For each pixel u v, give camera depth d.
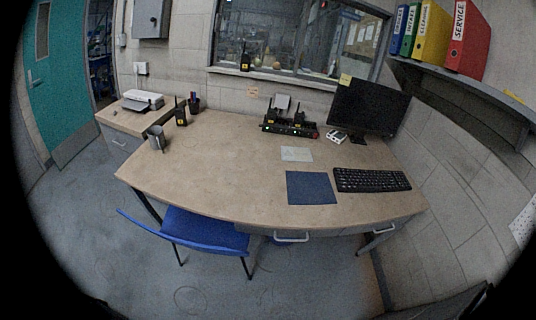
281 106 0.988
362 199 0.542
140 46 0.806
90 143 0.968
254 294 0.500
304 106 1.028
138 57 0.838
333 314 0.375
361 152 0.856
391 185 0.597
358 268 0.694
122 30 0.710
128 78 0.899
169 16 0.740
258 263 0.713
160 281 0.362
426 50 0.519
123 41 0.738
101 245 0.293
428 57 0.532
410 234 0.568
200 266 0.583
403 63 0.749
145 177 0.417
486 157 0.294
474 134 0.386
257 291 0.523
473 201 0.288
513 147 0.159
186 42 0.831
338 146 0.881
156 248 0.559
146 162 0.478
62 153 0.486
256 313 0.374
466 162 0.400
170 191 0.414
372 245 0.703
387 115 0.854
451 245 0.280
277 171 0.635
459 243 0.245
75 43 0.569
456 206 0.370
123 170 0.391
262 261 0.732
